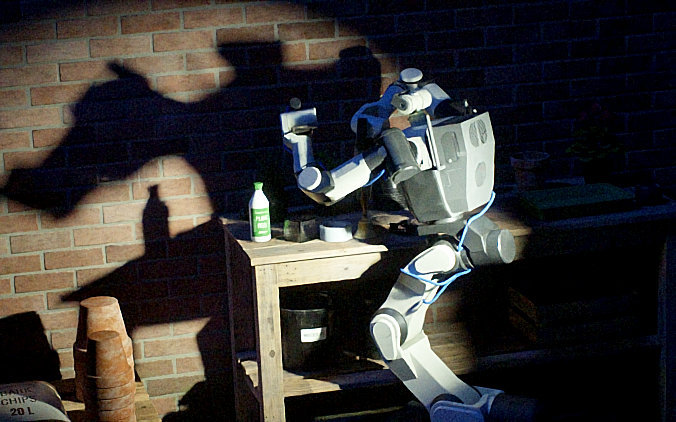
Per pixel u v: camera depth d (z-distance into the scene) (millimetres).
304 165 5651
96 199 6323
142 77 6265
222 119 6368
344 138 6497
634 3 6651
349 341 6548
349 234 6033
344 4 6381
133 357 6494
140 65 6252
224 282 6511
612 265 6770
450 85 6549
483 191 5715
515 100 6627
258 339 5979
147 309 6464
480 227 5696
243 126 6393
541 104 6656
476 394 5927
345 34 6406
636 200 6305
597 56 6667
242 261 6407
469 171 5605
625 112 6747
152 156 6338
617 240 6207
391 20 6438
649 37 6697
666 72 6747
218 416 6625
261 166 6261
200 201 6418
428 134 5613
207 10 6265
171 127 6330
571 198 6404
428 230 5754
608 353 6323
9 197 6246
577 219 6152
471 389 5932
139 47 6237
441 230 5728
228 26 6299
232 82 6348
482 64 6560
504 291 6793
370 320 5960
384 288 6480
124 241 6385
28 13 6115
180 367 6547
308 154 5680
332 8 6373
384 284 6479
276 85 6391
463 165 5590
